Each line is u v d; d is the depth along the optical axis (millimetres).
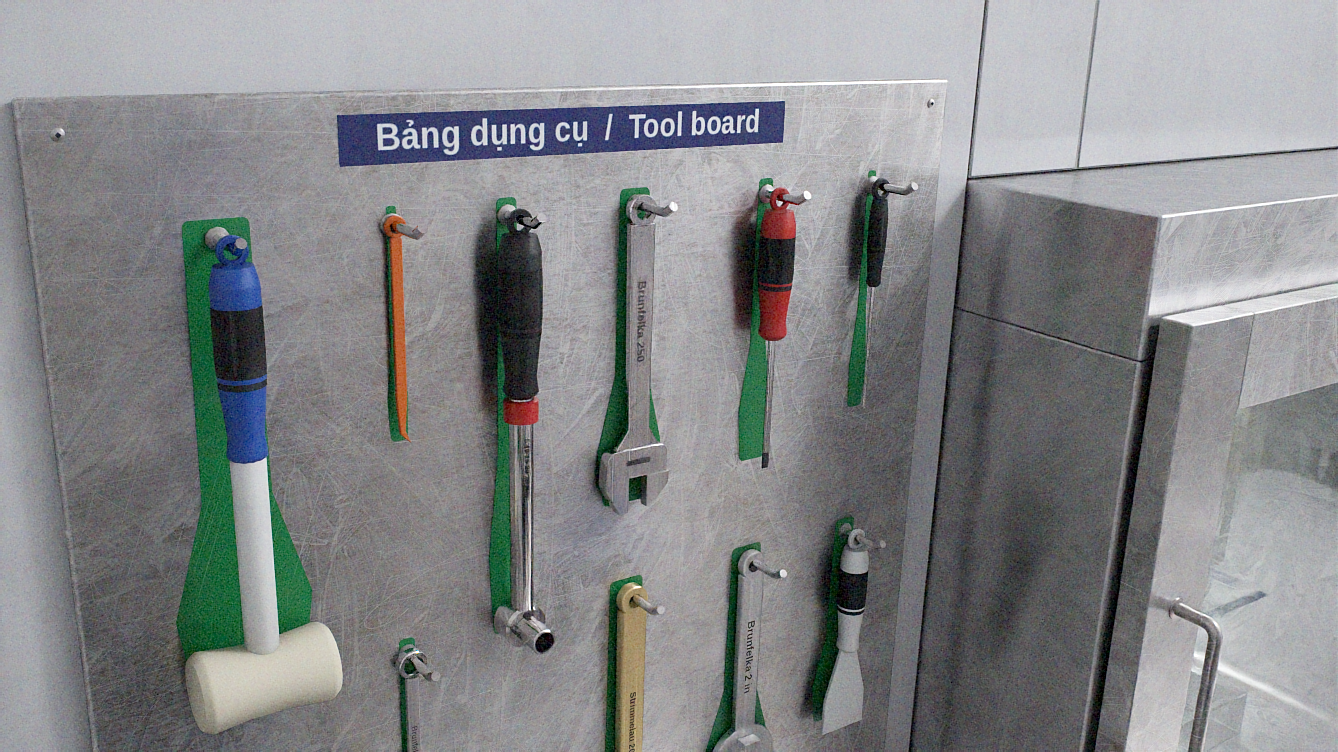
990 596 1196
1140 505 1056
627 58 907
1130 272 1017
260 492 781
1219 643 1060
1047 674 1152
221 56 749
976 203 1139
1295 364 1097
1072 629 1120
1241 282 1076
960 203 1144
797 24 985
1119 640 1095
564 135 880
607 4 886
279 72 771
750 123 969
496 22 843
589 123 889
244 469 772
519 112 856
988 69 1118
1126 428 1042
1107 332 1043
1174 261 1012
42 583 772
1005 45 1122
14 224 711
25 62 692
